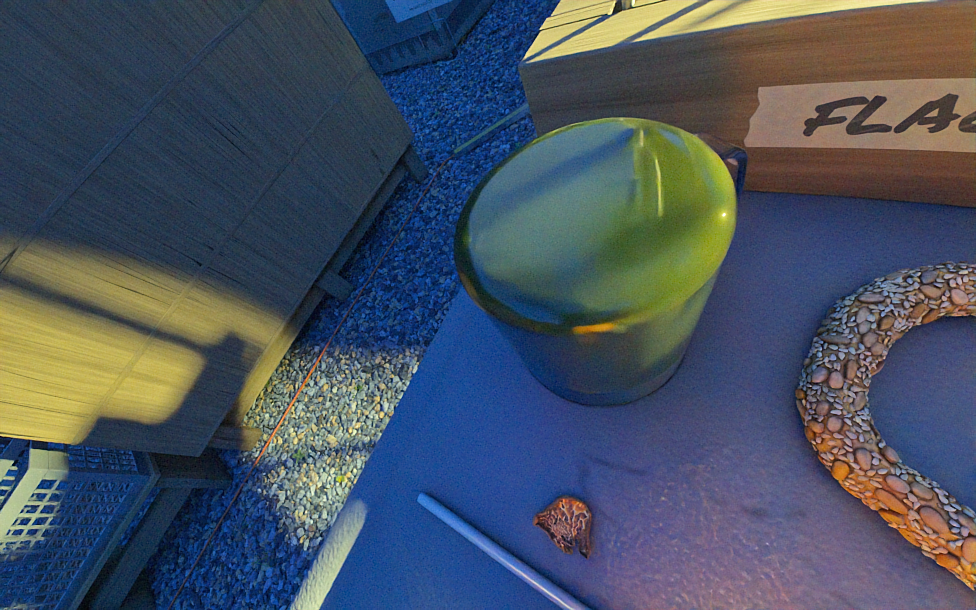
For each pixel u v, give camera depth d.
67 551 1.045
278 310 1.219
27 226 0.689
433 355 0.208
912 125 0.108
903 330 0.108
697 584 0.109
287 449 1.232
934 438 0.099
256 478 1.220
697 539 0.115
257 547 1.081
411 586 0.150
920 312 0.103
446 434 0.179
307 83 1.088
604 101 0.161
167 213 0.889
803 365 0.124
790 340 0.130
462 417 0.179
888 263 0.126
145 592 1.171
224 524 1.188
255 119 0.998
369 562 0.164
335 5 2.297
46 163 0.688
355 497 0.185
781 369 0.127
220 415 1.145
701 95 0.138
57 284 0.751
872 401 0.110
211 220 0.978
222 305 1.063
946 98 0.097
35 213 0.694
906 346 0.112
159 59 0.789
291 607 0.171
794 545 0.103
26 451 2.565
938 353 0.107
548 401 0.163
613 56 0.141
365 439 1.082
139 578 1.209
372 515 0.175
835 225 0.141
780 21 0.105
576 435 0.150
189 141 0.885
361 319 1.380
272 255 1.150
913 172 0.121
